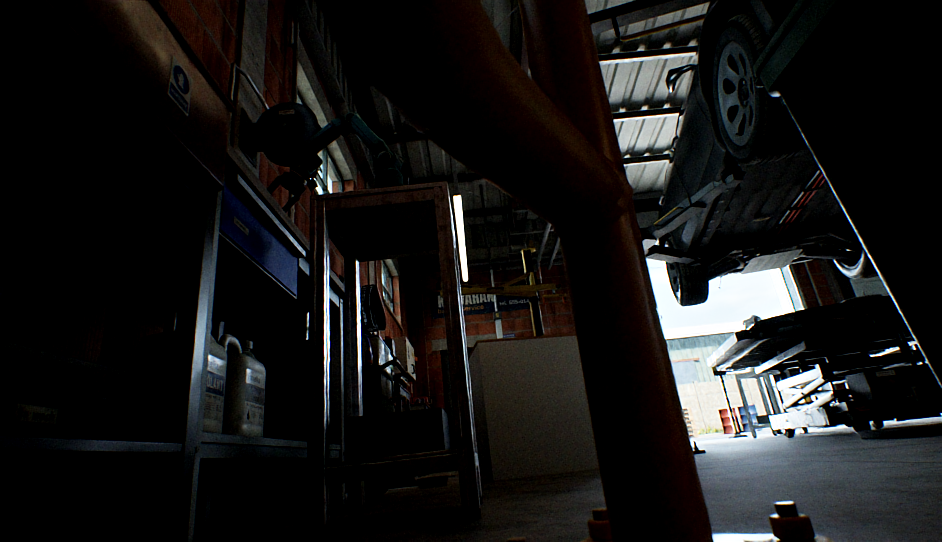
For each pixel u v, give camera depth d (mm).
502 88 307
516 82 318
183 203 1144
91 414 781
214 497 2008
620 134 8060
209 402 1098
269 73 3232
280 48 3515
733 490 1067
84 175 901
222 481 2082
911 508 657
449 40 255
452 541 804
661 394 410
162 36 825
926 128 882
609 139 505
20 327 1247
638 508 384
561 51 541
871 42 962
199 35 2338
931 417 6323
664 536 372
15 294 1242
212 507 1985
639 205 9954
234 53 2720
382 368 2390
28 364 1257
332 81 4617
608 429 414
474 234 9929
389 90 283
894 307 3241
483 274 9479
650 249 4172
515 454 2687
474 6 261
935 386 3090
